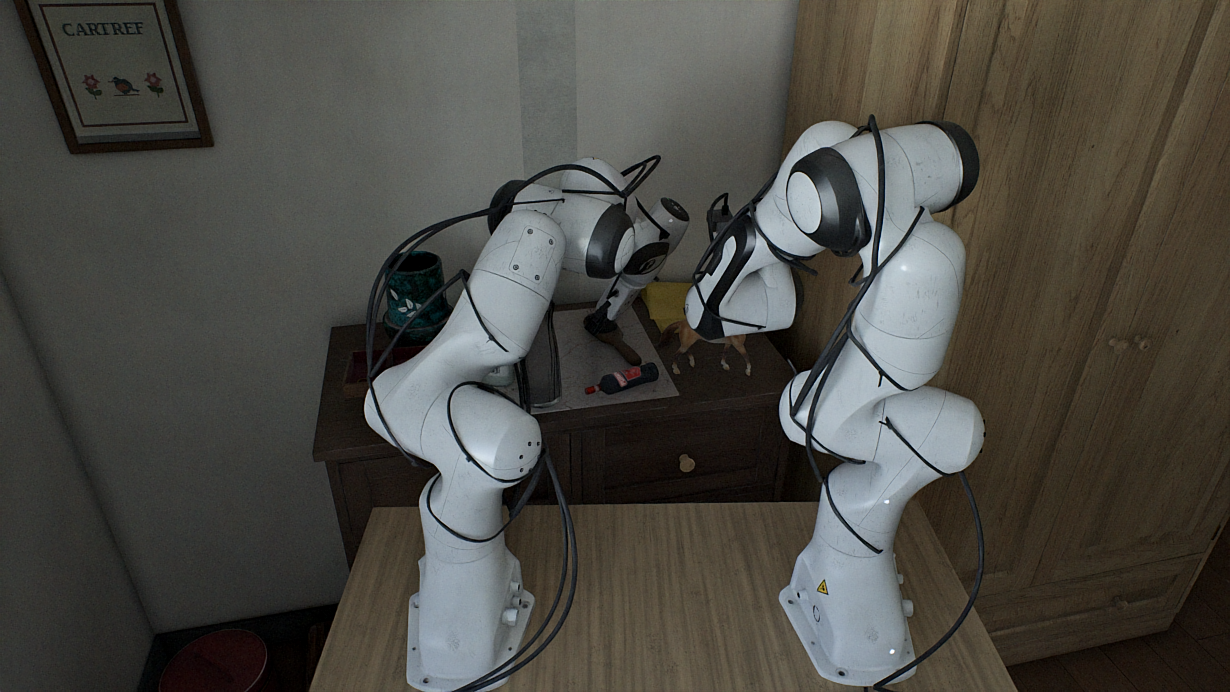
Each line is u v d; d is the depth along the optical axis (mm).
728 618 1171
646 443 1596
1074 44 1278
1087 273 1531
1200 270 1601
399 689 1060
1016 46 1255
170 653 2145
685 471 1610
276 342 1791
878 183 818
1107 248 1512
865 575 1099
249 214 1638
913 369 901
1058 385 1669
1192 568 2158
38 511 1612
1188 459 1909
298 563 2116
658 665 1099
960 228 1410
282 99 1546
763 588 1222
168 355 1746
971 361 1573
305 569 2131
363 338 1742
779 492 1745
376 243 1733
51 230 1563
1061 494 1855
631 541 1305
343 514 1493
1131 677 2161
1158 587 2167
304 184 1635
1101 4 1254
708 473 1675
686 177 1832
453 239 1771
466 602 1069
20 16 1355
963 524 1824
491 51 1594
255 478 1954
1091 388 1697
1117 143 1395
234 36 1473
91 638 1772
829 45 1573
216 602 2114
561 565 1257
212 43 1470
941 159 844
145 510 1924
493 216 1087
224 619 2149
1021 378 1631
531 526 1331
